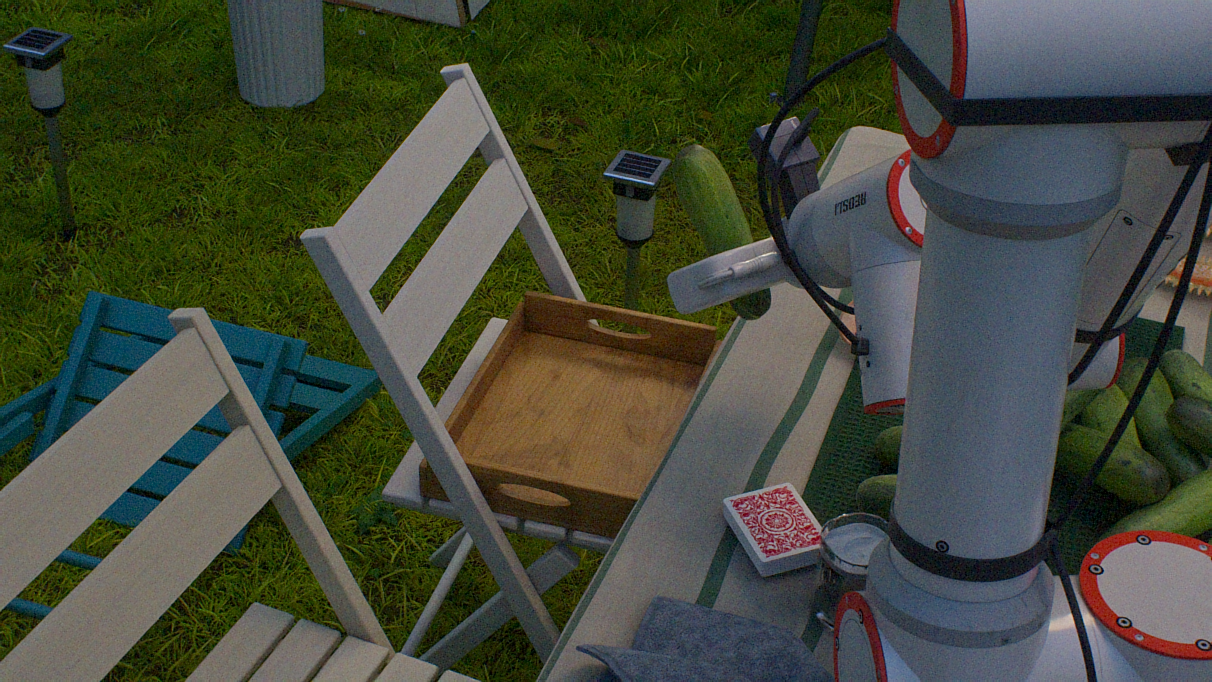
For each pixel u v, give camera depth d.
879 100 3.779
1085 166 0.902
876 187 1.263
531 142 3.574
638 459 2.039
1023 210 0.909
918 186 0.948
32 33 3.024
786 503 1.483
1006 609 1.044
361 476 2.709
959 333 0.968
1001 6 0.864
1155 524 1.437
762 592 1.423
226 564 2.537
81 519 1.512
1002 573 1.033
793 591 1.425
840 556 1.364
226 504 1.657
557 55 3.899
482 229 2.064
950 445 1.000
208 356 1.665
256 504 1.691
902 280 1.256
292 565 2.531
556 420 2.095
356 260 1.822
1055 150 0.893
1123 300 0.950
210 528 1.636
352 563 2.531
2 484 2.658
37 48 2.978
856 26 4.060
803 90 1.072
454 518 2.011
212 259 3.203
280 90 3.646
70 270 3.159
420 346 1.897
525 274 3.181
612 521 1.920
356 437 2.762
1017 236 0.925
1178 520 1.438
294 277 3.136
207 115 3.655
